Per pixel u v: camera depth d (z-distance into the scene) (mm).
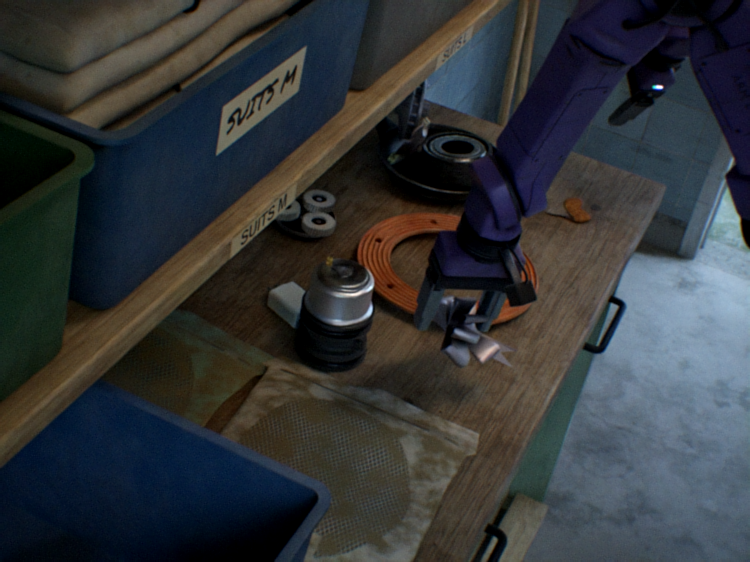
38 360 742
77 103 765
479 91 3153
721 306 3247
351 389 1407
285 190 977
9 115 715
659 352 3034
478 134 1984
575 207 1813
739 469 2721
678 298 3246
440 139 1843
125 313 815
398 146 1882
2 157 722
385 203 1765
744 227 1146
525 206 1234
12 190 730
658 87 1694
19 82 762
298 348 1456
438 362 1484
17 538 1158
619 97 3275
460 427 1390
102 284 793
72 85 761
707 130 3211
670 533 2523
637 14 1034
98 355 779
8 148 716
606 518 2530
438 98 2811
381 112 1131
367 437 1325
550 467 2317
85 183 744
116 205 754
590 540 2471
